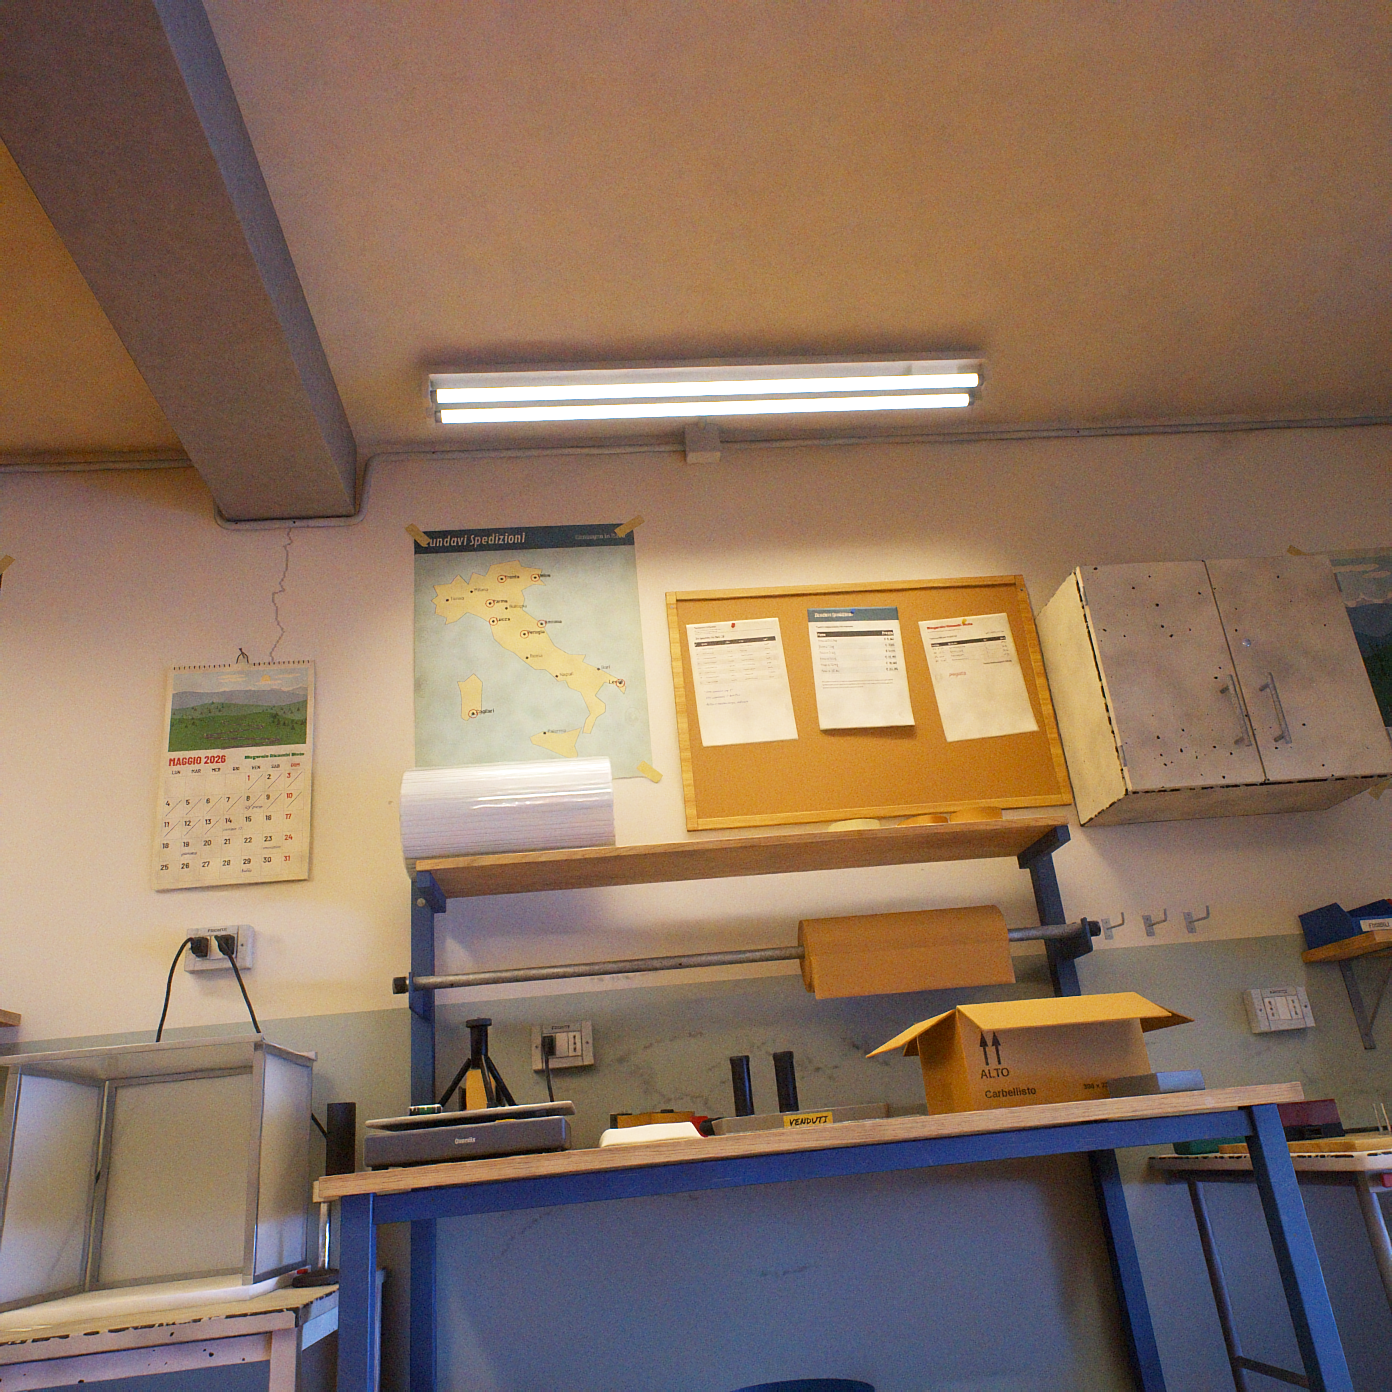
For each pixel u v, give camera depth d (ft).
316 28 5.738
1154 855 8.186
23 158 5.513
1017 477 9.285
